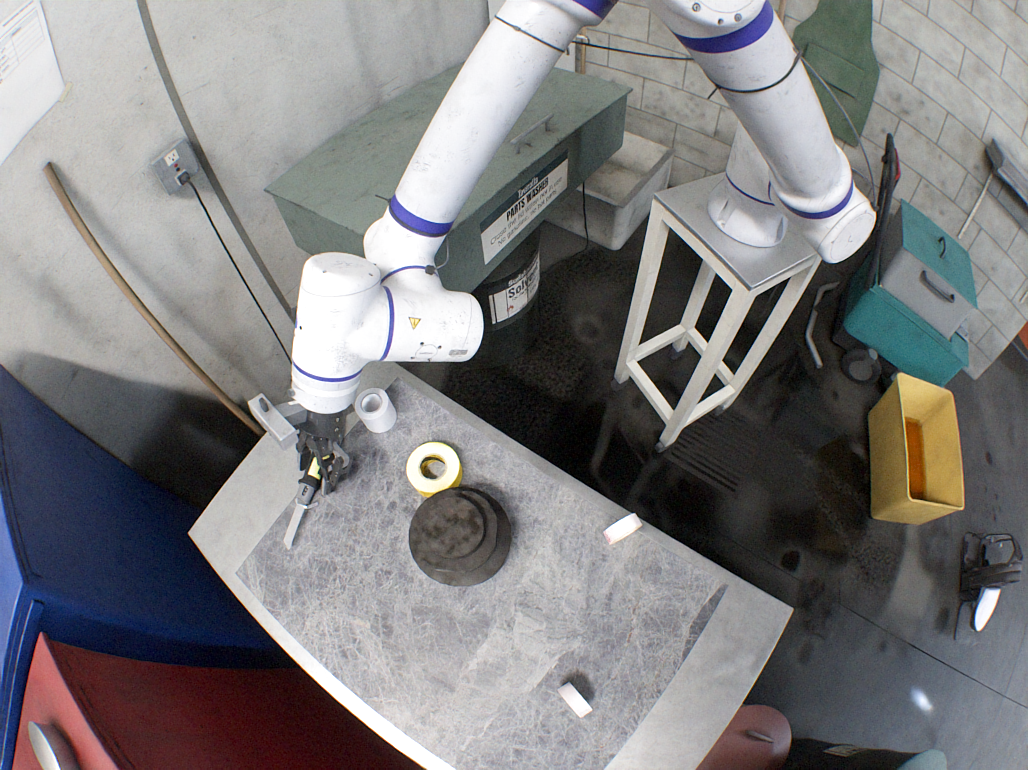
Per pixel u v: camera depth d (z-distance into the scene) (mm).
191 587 815
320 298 517
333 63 1069
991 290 1298
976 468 1449
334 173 1050
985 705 760
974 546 1265
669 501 1562
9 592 253
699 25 331
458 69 1327
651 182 2035
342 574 656
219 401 1390
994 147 793
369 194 989
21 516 356
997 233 1088
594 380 1807
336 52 1049
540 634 606
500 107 506
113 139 643
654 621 603
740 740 826
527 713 548
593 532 675
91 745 183
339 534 687
